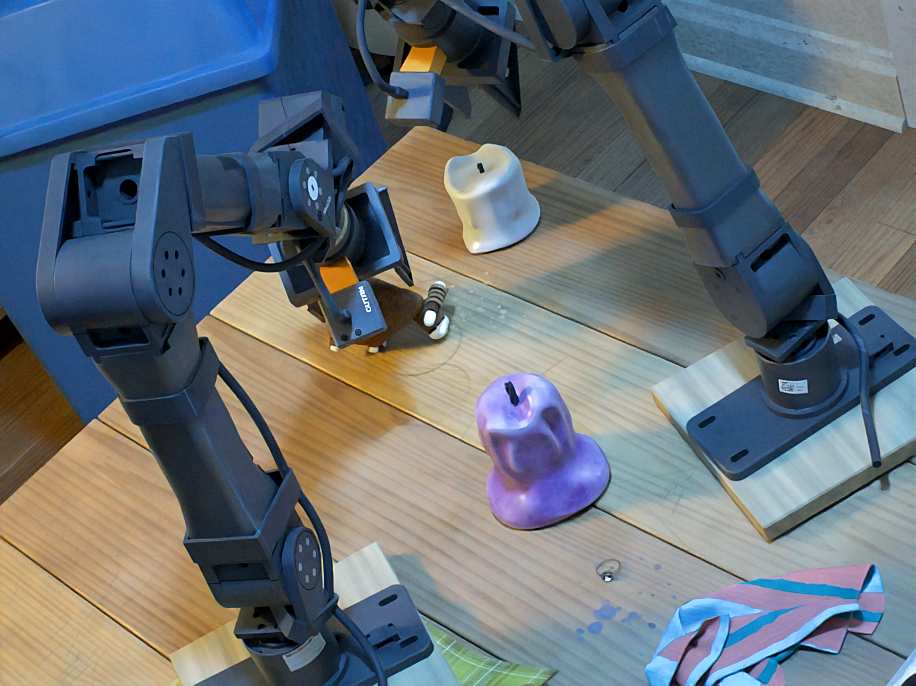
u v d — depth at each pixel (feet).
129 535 5.582
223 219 4.549
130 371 4.222
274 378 5.869
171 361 4.199
